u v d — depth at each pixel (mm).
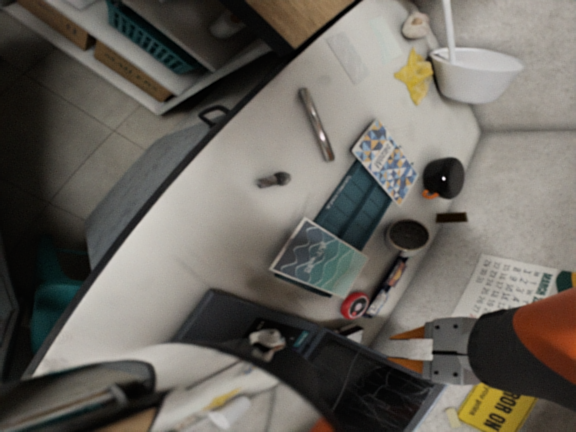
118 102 976
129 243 290
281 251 395
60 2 528
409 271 663
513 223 602
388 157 504
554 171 602
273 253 409
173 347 83
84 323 269
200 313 335
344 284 492
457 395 449
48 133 853
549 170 612
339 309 526
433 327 324
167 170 539
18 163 812
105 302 281
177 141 683
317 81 401
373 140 471
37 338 582
